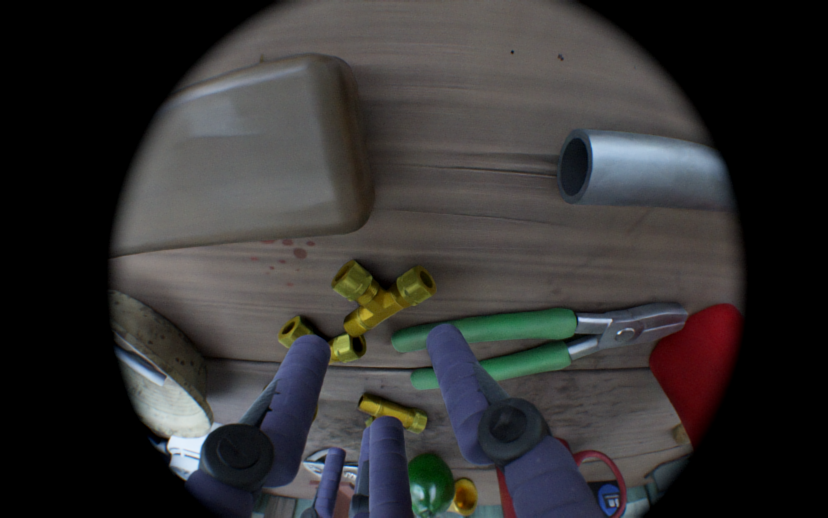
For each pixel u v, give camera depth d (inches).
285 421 2.32
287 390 2.65
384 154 4.17
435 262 5.37
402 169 4.31
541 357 6.50
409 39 3.26
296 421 2.41
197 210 2.86
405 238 5.05
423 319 6.32
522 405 2.20
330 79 2.25
